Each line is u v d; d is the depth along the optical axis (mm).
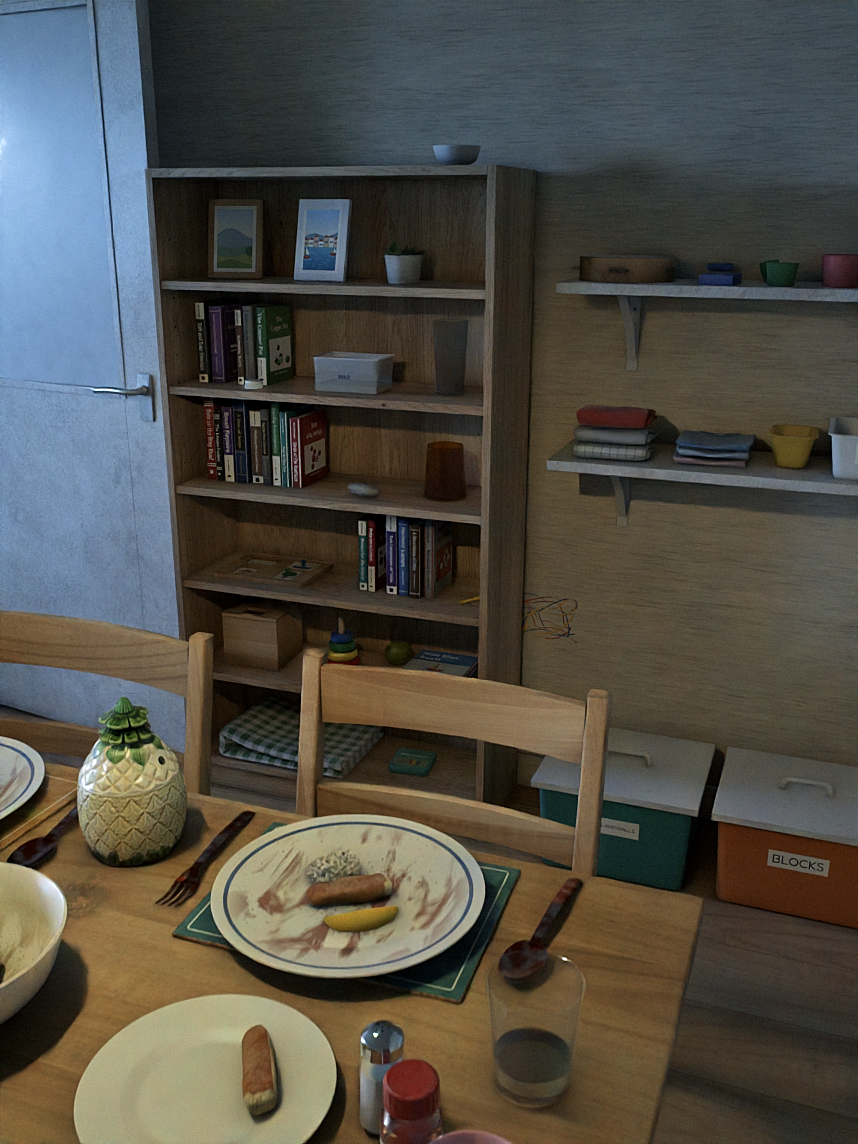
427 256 2479
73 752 1561
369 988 976
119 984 980
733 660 2540
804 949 2201
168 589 2795
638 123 2271
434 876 1111
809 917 2290
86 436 2784
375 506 2415
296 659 2790
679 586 2533
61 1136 818
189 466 2631
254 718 2856
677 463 2257
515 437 2443
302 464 2553
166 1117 827
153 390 2634
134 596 2861
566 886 1115
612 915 1079
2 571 3089
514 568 2563
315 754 1386
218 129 2600
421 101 2413
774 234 2242
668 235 2315
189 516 2656
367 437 2666
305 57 2475
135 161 2472
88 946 1030
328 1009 950
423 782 2664
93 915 1076
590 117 2300
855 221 2183
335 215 2383
